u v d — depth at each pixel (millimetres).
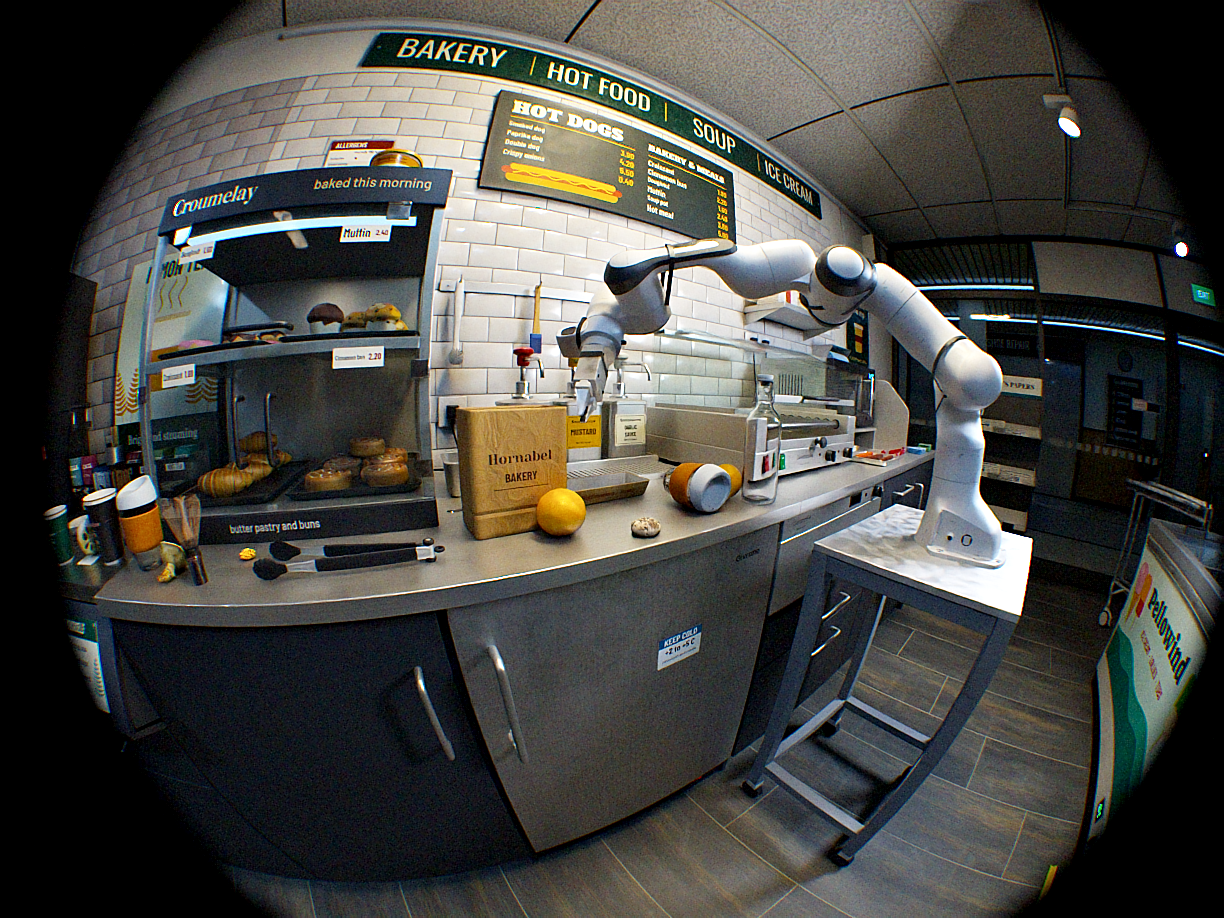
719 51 914
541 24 742
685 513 683
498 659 403
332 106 525
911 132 1095
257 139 402
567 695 505
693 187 1312
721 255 626
